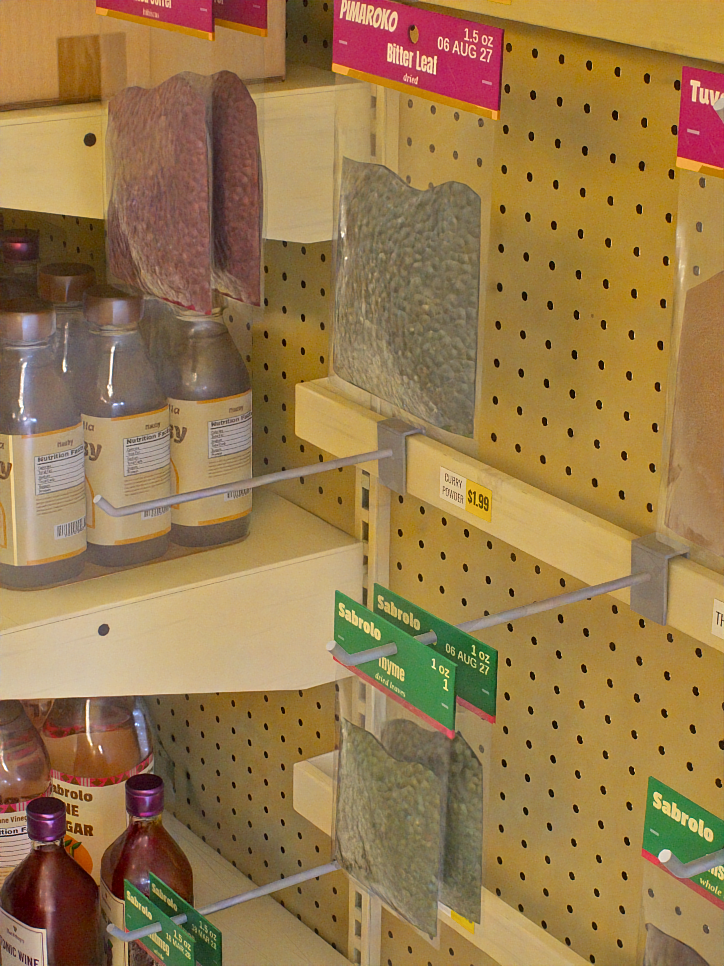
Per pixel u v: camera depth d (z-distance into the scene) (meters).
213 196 1.201
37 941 1.511
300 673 1.540
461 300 0.982
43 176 1.305
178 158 1.164
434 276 0.987
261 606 1.501
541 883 1.456
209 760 1.829
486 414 1.408
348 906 1.679
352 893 1.644
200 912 1.388
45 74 1.308
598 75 1.254
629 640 1.328
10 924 1.527
